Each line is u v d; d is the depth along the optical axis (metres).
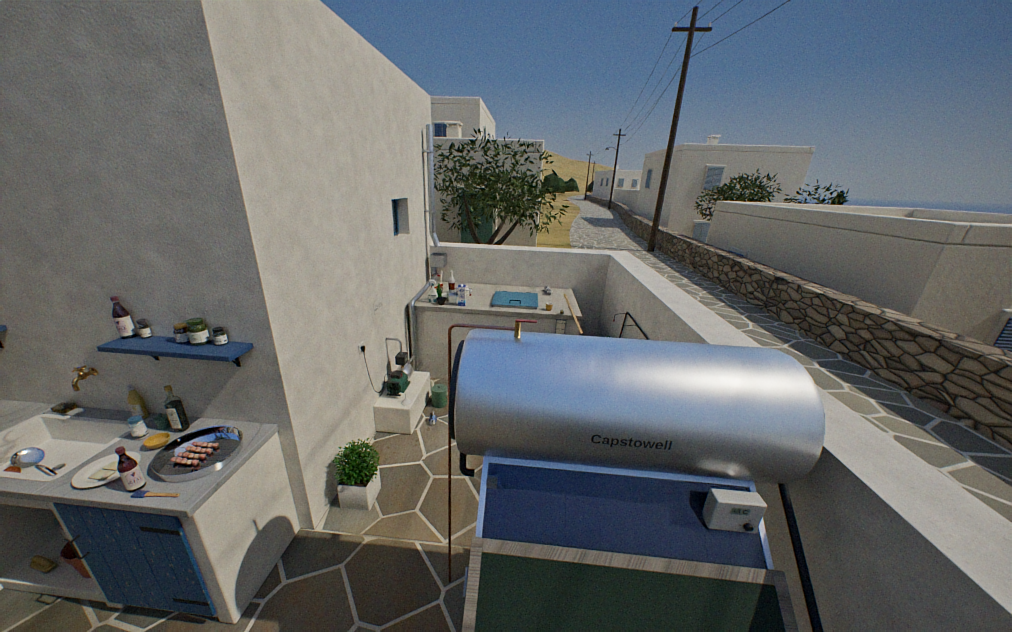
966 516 1.013
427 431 3.485
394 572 2.228
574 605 1.126
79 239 1.838
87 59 1.525
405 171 3.808
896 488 1.102
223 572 1.831
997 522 0.998
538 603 1.131
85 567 1.878
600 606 1.122
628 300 3.763
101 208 1.765
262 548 2.111
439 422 3.620
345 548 2.361
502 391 1.200
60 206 1.782
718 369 1.206
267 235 1.849
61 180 1.732
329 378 2.547
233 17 1.560
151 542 1.705
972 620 0.841
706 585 1.138
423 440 3.362
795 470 1.164
